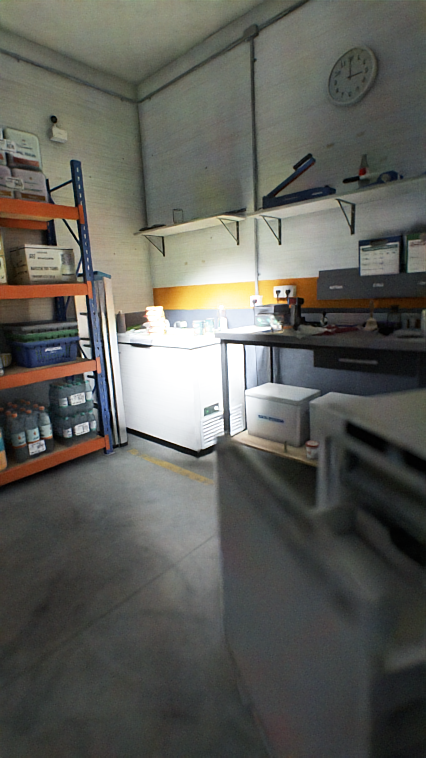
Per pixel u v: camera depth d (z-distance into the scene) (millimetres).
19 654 1267
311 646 606
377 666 473
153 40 2664
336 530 1065
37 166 2371
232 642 1062
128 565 1658
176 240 3257
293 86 2327
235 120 2646
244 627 938
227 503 960
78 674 1189
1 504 2213
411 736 645
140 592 1504
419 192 1987
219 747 980
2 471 2322
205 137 2846
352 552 1001
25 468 2395
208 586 1516
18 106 2590
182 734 1013
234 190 2761
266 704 845
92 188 3044
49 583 1577
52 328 2519
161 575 1589
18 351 2506
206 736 1006
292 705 706
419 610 814
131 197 3314
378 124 2055
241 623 959
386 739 627
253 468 760
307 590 598
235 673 1167
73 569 1651
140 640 1295
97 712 1078
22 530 1951
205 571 1598
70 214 2424
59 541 1847
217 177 2841
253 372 2962
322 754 611
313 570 556
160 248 3412
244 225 2760
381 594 461
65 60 2782
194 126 2896
